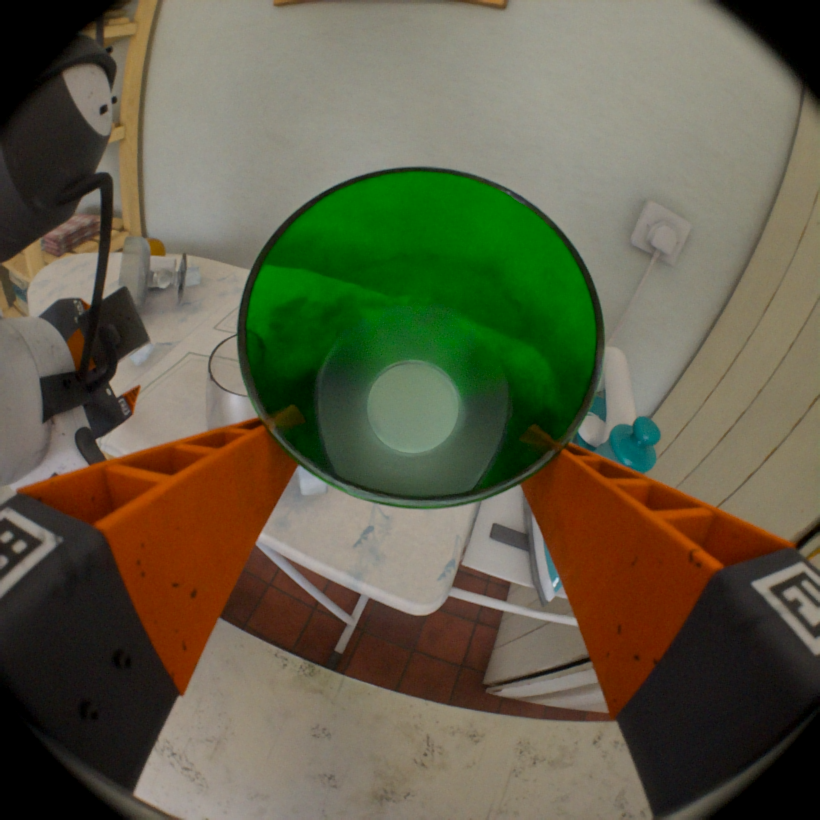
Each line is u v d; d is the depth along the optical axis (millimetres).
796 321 298
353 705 203
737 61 215
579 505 66
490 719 207
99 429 214
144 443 311
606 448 273
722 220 430
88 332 147
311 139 592
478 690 901
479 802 153
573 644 597
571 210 542
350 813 136
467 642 1015
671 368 642
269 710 185
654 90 344
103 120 68
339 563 287
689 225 443
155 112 592
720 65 243
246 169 667
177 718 156
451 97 477
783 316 329
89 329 146
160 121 610
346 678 217
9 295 912
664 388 674
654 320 601
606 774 165
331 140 585
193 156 669
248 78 514
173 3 341
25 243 70
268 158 639
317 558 286
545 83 412
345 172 623
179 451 57
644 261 544
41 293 447
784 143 267
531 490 95
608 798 145
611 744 187
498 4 319
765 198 359
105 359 179
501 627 1044
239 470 64
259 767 149
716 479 416
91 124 62
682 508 52
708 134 348
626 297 599
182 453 58
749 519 314
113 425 223
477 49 403
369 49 442
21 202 51
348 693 209
